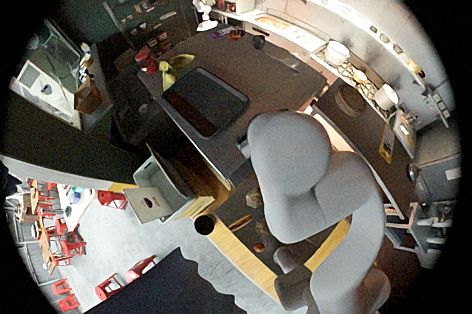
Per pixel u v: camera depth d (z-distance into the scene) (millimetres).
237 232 743
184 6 1925
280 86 536
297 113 97
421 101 712
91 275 1417
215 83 556
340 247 151
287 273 447
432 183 603
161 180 966
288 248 683
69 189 1118
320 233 695
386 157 358
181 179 922
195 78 575
